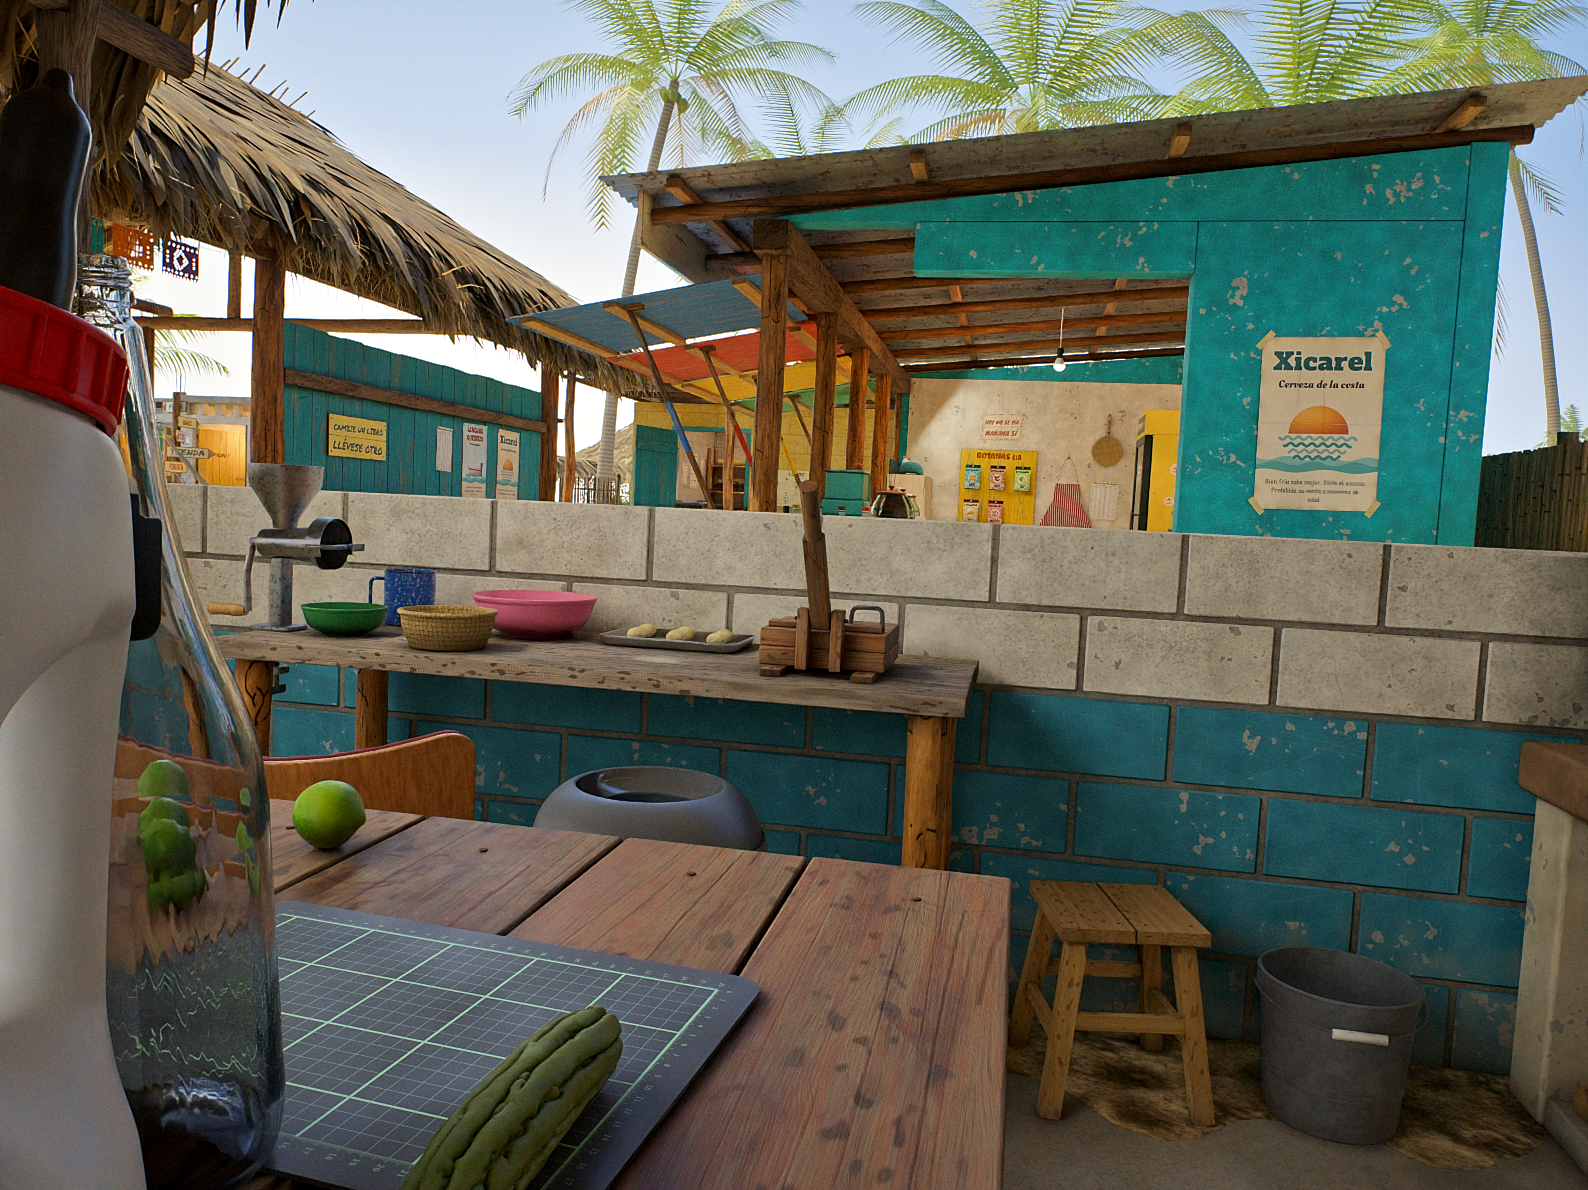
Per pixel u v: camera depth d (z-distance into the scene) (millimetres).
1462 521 3885
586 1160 412
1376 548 2348
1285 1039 2116
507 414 8765
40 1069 285
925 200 4469
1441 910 2364
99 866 309
